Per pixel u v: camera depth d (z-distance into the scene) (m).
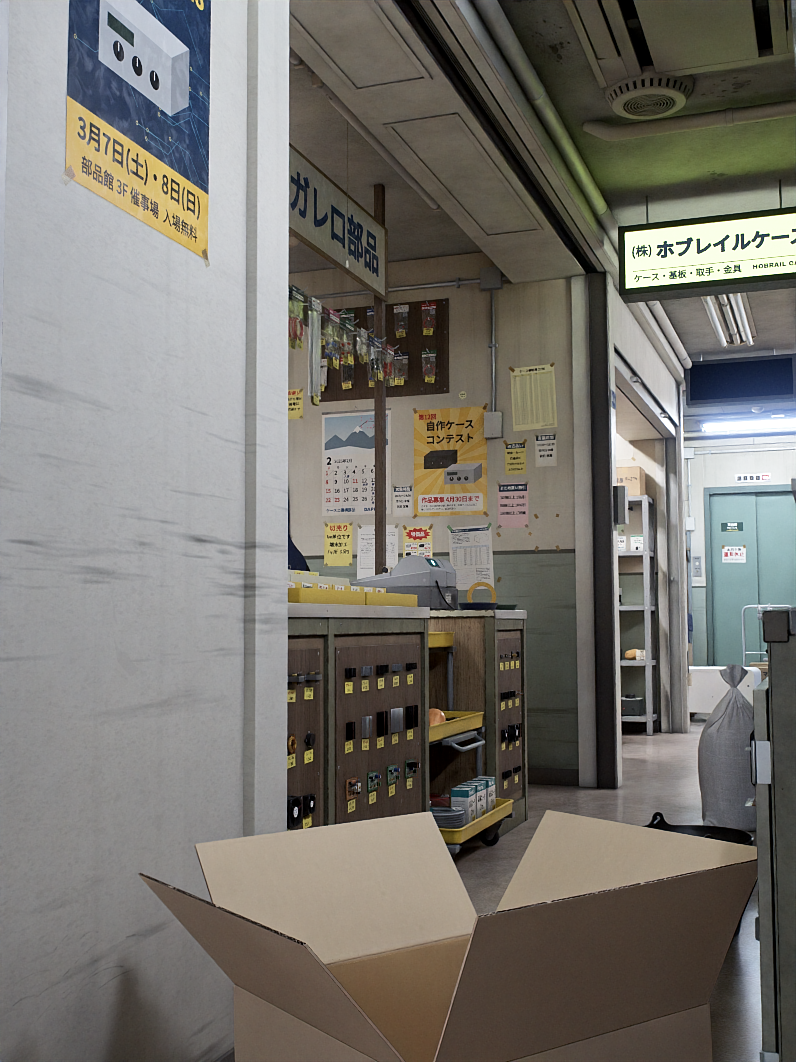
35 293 1.432
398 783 3.187
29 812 1.392
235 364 1.914
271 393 1.990
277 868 1.583
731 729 4.225
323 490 5.916
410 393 5.791
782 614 1.235
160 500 1.686
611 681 5.348
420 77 3.516
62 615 1.463
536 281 5.628
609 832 1.606
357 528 5.845
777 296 6.539
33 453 1.419
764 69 3.847
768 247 4.744
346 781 2.841
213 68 1.874
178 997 1.692
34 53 1.444
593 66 3.764
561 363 5.561
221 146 1.891
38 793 1.409
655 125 4.157
